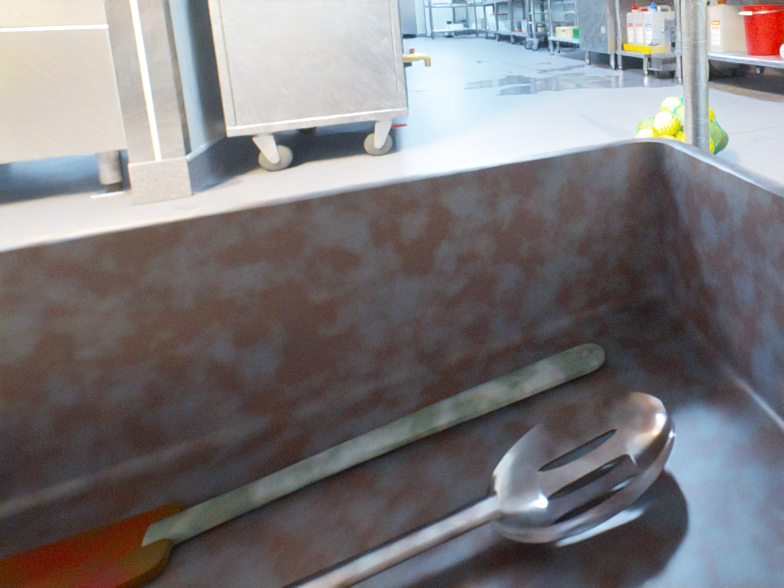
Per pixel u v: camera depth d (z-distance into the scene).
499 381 0.303
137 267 0.263
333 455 0.256
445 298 0.335
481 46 7.360
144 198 1.222
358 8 1.479
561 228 0.371
